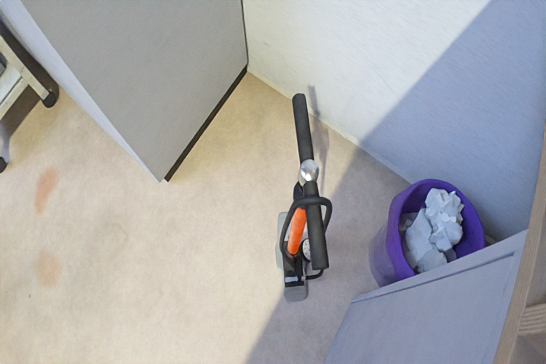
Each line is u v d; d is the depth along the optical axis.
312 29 0.929
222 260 1.037
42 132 1.261
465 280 0.329
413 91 0.834
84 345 0.949
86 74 0.624
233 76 1.220
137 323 0.973
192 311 0.982
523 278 0.220
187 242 1.064
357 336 0.661
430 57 0.722
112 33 0.636
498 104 0.670
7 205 1.142
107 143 1.222
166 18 0.761
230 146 1.192
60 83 1.145
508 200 0.845
